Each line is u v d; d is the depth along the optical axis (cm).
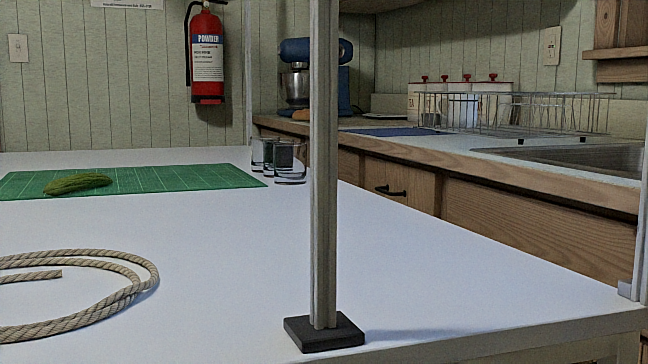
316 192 52.7
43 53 252.3
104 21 258.3
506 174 106.2
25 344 54.3
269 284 71.0
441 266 78.3
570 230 95.8
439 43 244.7
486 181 119.7
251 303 64.7
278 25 284.0
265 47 283.5
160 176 154.2
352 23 296.2
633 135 154.8
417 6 260.0
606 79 162.6
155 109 271.0
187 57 261.2
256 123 278.7
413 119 230.0
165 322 59.4
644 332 83.5
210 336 56.1
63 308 63.1
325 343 52.9
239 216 108.2
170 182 144.6
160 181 146.1
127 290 63.5
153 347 53.7
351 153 179.5
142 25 263.7
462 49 229.4
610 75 161.2
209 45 258.0
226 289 69.2
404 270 76.6
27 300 65.4
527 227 105.7
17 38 247.6
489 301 65.6
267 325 58.8
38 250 85.4
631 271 85.0
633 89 156.6
